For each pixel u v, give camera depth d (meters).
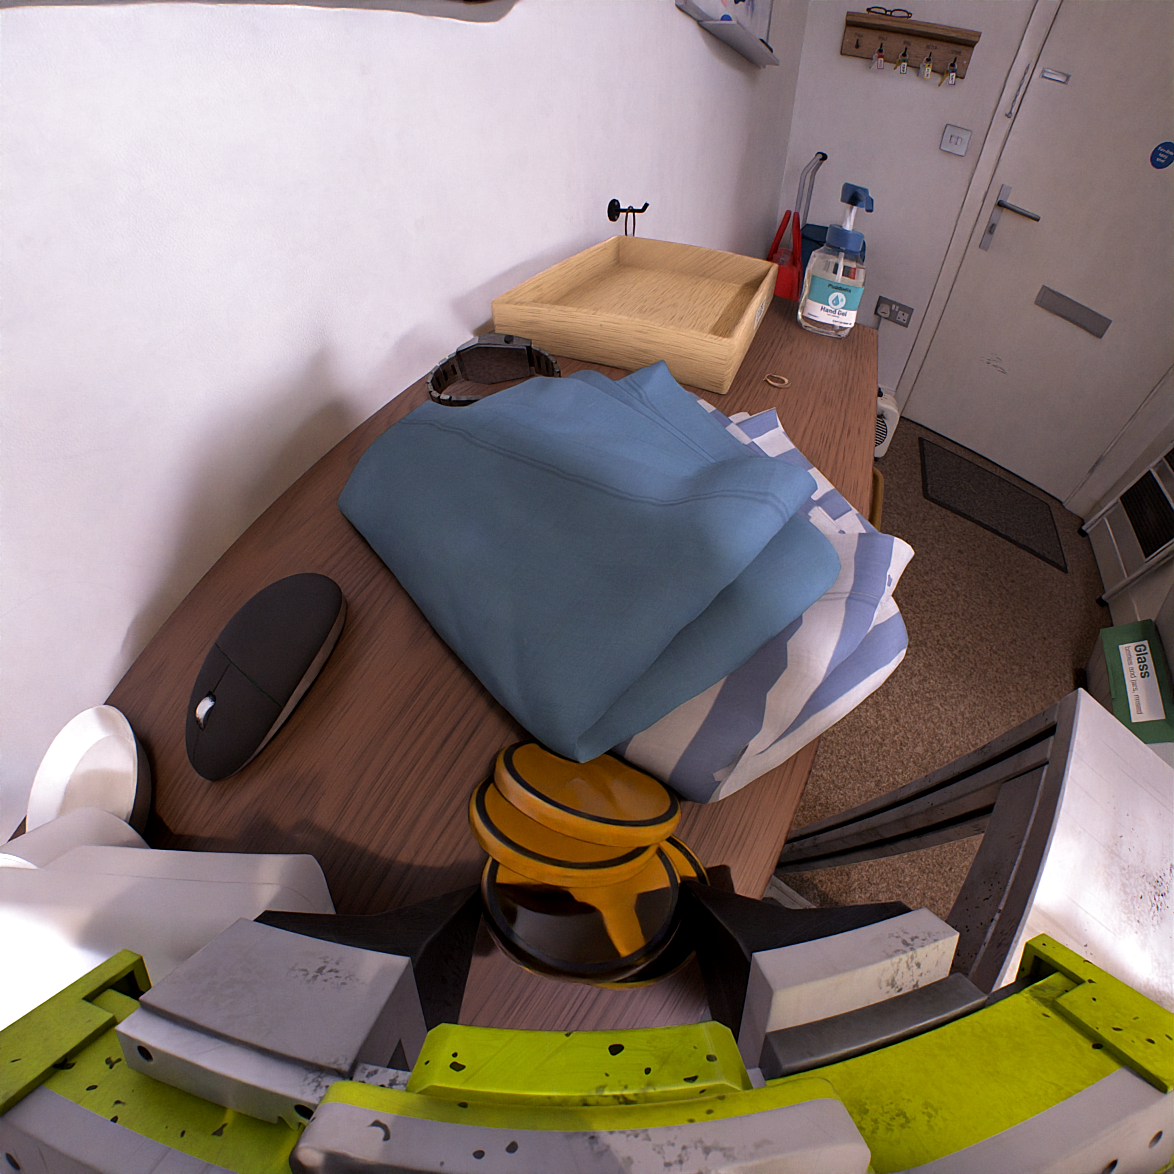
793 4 0.589
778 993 0.051
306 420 0.270
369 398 0.312
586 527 0.179
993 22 0.498
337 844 0.143
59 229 0.089
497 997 0.115
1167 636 0.647
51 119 0.067
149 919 0.065
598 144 0.372
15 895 0.056
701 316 0.368
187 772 0.153
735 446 0.220
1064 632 1.045
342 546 0.226
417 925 0.079
